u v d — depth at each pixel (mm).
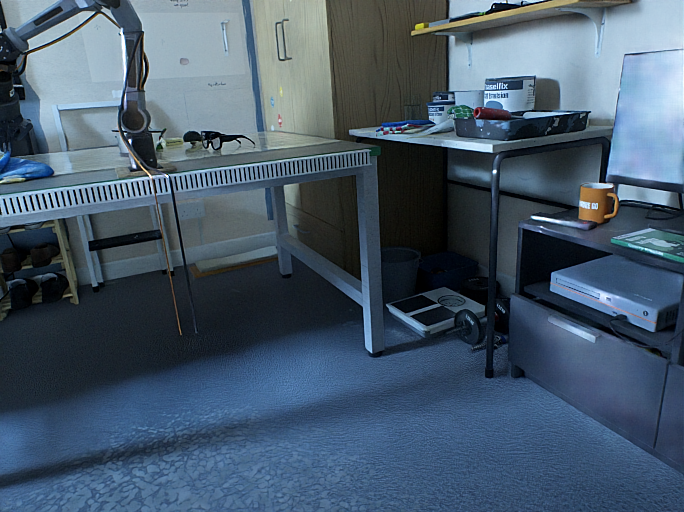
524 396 1458
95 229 2554
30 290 2346
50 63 2292
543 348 1383
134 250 2665
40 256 2192
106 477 1253
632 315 1185
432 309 1929
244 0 2591
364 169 1508
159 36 2460
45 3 2228
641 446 1226
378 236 1592
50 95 2323
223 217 2834
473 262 2240
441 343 1780
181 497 1174
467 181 2227
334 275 1872
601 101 1577
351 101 2025
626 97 1299
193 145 1879
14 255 2164
